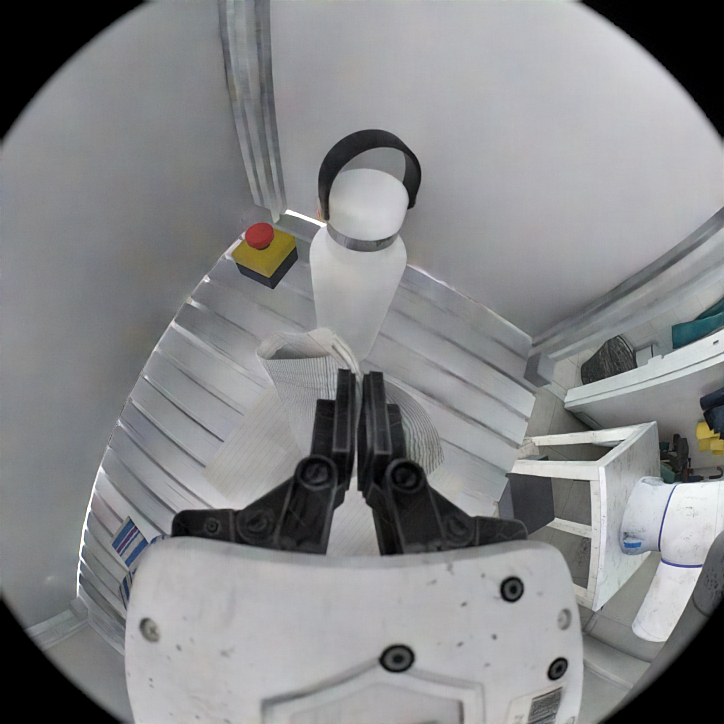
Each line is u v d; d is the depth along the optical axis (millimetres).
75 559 196
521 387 394
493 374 381
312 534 56
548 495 784
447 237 327
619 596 778
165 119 138
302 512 60
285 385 211
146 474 287
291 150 289
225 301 365
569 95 87
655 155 70
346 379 98
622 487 353
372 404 90
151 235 230
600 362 1099
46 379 150
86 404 226
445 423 354
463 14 58
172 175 203
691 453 685
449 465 340
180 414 317
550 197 194
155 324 315
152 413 311
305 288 383
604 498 349
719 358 308
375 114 202
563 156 145
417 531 59
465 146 197
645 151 76
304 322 369
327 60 146
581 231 201
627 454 374
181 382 328
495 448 352
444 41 95
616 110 66
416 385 363
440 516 68
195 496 295
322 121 230
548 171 170
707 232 65
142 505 273
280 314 372
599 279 232
